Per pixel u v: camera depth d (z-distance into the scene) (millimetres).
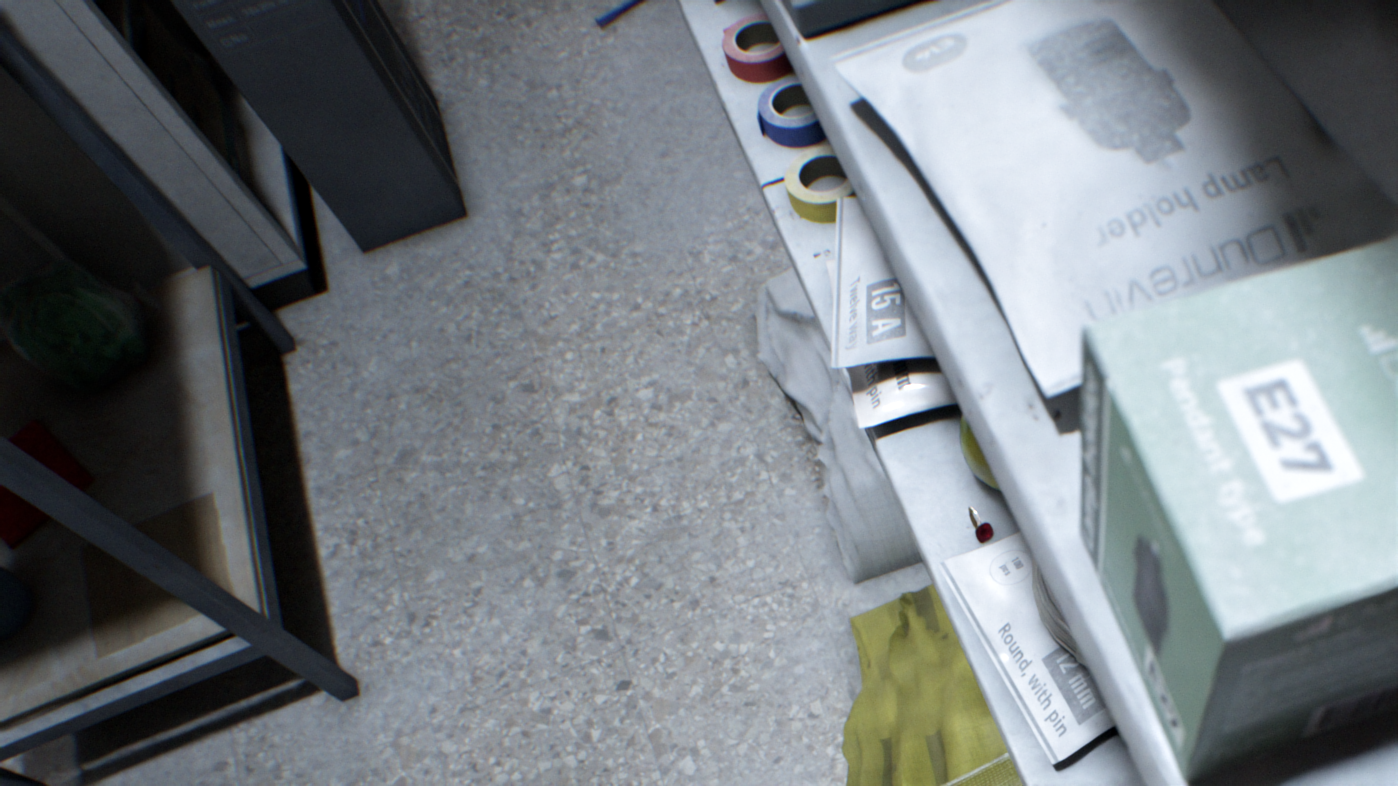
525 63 1993
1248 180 280
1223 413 197
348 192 1726
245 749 1510
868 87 306
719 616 1574
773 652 1553
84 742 1516
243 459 1456
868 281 672
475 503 1647
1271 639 188
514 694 1535
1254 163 281
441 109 1954
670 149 1903
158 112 1420
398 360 1747
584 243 1828
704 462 1667
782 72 808
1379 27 340
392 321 1776
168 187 1514
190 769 1500
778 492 1646
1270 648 192
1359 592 185
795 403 1703
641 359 1738
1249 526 188
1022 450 284
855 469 1505
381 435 1695
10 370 1506
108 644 1344
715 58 821
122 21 1424
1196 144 280
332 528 1636
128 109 1401
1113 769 615
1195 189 277
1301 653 199
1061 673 608
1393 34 339
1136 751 274
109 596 1369
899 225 312
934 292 303
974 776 1073
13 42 1225
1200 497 191
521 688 1538
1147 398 198
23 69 1245
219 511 1411
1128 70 289
